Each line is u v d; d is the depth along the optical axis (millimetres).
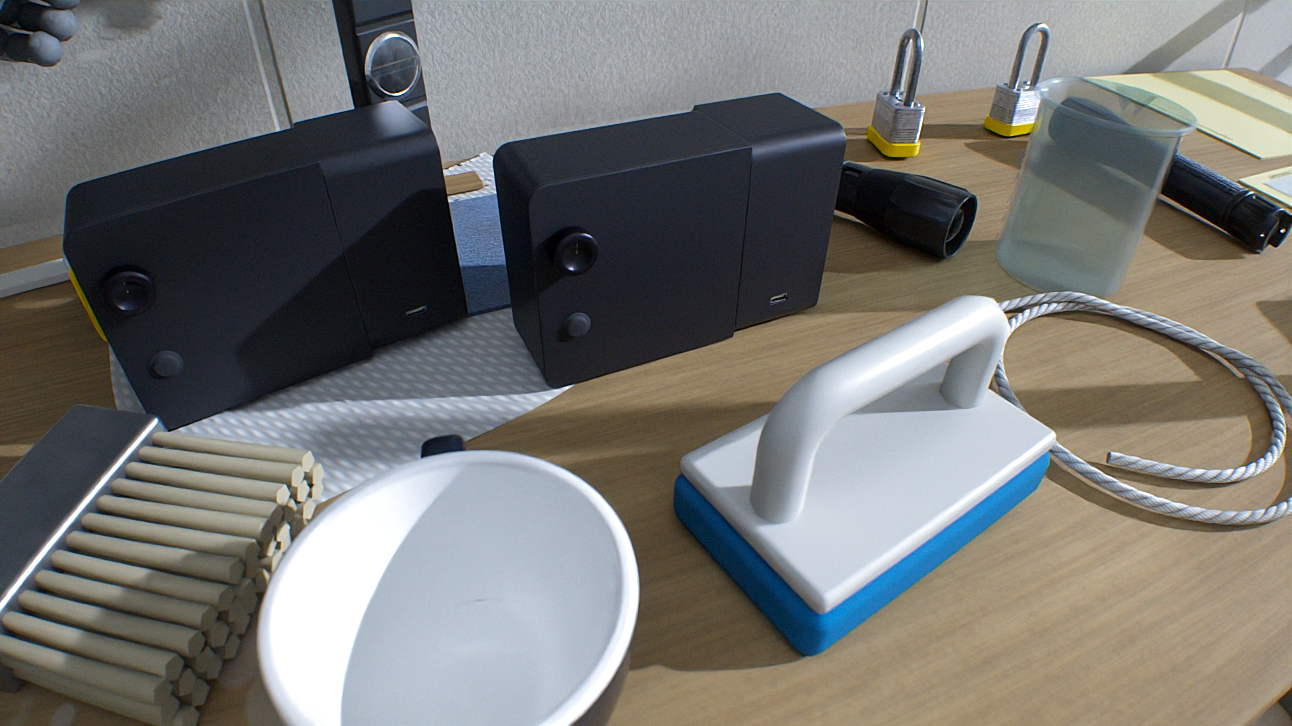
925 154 505
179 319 256
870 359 196
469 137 506
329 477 261
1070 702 191
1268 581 218
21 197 412
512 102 503
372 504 182
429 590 201
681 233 281
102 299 231
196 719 183
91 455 230
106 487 223
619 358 304
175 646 180
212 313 262
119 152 423
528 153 266
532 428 282
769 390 300
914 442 233
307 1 418
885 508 211
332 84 452
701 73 544
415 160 278
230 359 276
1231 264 387
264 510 216
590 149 269
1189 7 695
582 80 513
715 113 300
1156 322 330
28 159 402
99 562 201
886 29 581
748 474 223
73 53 381
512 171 259
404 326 314
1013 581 224
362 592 187
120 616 186
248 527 212
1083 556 231
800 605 196
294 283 275
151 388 262
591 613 189
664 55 525
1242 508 244
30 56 330
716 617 216
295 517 235
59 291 367
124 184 246
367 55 302
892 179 385
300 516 235
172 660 176
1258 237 387
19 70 373
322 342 295
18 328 340
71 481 220
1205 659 198
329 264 280
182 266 247
